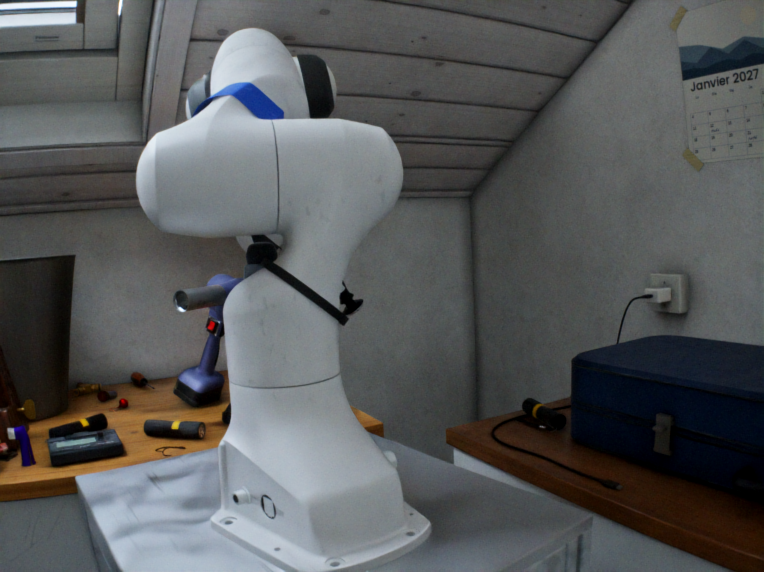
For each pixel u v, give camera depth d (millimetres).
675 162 1076
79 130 1052
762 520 525
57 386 1009
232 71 620
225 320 549
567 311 1389
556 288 1417
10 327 934
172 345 1345
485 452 857
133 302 1300
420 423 1667
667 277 1088
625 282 1222
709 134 996
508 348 1602
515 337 1572
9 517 688
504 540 492
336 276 551
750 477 566
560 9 1090
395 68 1138
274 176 512
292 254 534
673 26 1027
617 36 1159
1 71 906
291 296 523
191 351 1367
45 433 904
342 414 549
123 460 790
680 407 664
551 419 894
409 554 481
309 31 989
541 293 1467
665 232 1117
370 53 1082
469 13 1052
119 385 1254
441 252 1670
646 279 1171
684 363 741
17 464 754
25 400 956
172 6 843
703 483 641
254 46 654
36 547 705
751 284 950
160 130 1091
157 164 492
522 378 1558
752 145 917
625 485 672
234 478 542
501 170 1563
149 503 592
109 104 1075
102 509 572
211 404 1086
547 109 1382
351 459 507
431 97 1252
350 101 1193
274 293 521
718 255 1009
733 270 982
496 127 1423
